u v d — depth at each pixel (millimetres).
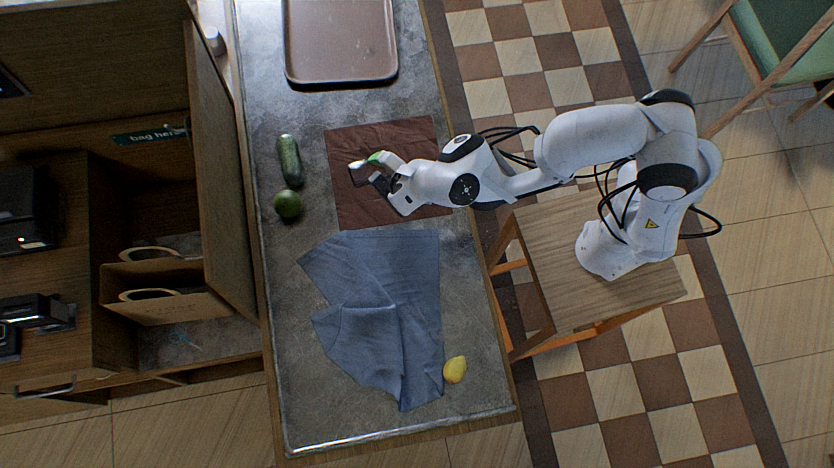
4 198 1466
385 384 1398
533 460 2318
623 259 1648
